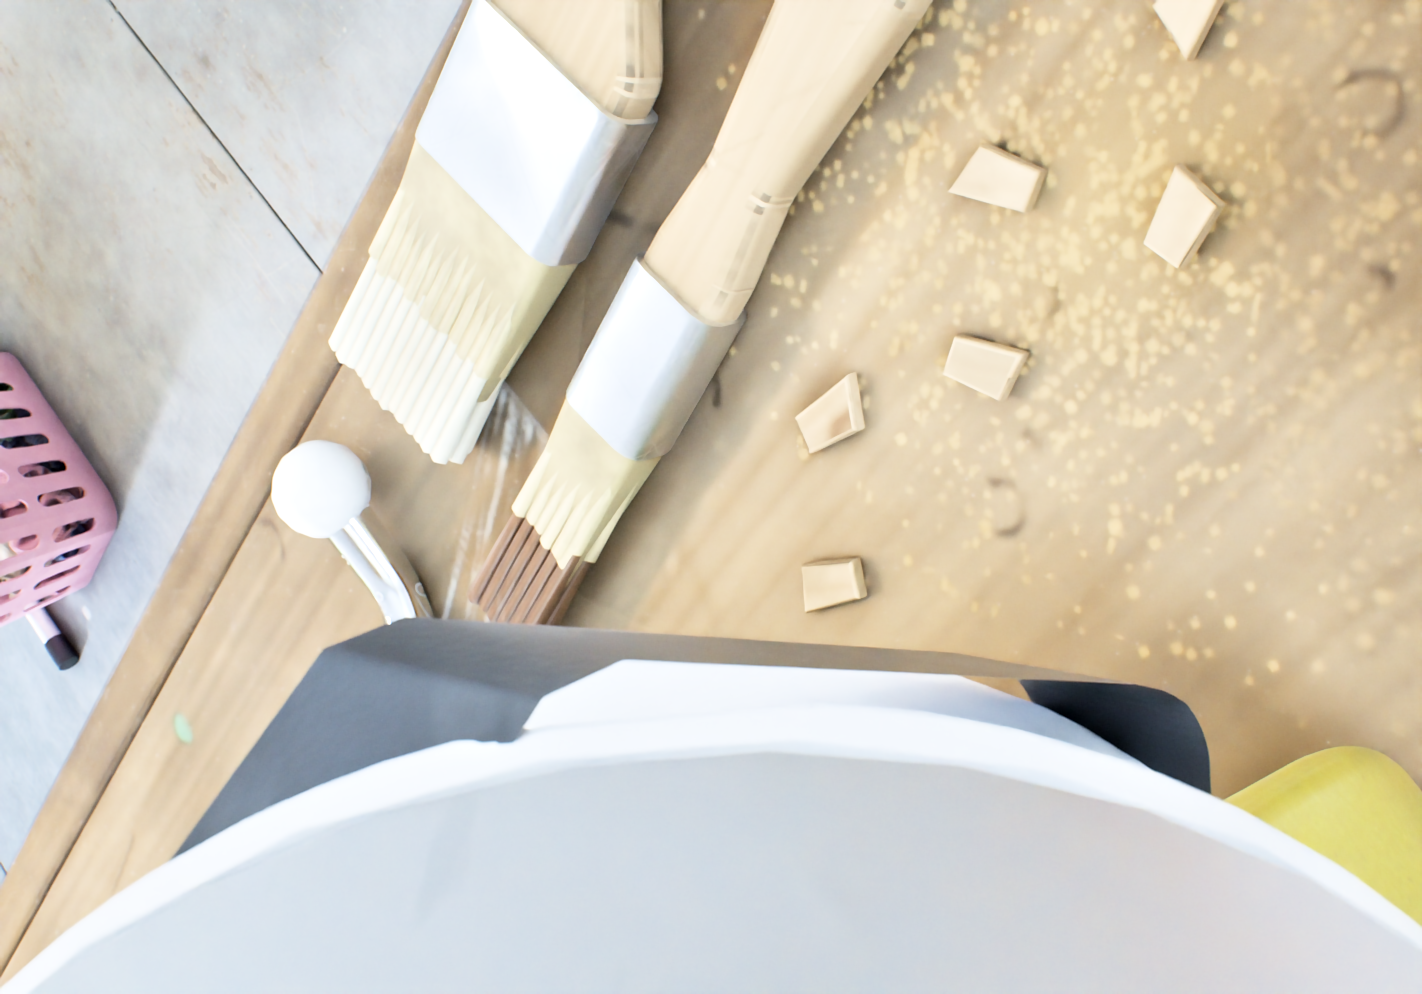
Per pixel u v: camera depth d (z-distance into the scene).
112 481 2.147
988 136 0.325
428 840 0.053
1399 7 0.277
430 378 0.410
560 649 0.065
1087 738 0.104
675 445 0.387
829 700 0.097
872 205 0.344
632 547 0.401
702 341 0.358
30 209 2.138
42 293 2.158
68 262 2.110
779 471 0.371
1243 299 0.302
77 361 2.141
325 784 0.061
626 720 0.060
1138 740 0.110
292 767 0.063
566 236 0.376
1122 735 0.111
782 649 0.084
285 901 0.052
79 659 2.277
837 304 0.353
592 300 0.394
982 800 0.054
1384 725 0.301
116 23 1.958
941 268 0.337
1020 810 0.054
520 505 0.399
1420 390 0.287
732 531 0.382
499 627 0.072
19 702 2.395
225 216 1.908
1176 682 0.324
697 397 0.374
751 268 0.352
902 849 0.050
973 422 0.339
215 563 0.502
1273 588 0.309
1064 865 0.051
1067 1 0.310
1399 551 0.294
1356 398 0.293
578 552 0.393
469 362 0.401
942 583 0.351
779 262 0.360
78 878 0.587
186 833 0.541
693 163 0.368
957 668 0.089
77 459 2.159
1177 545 0.318
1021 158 0.321
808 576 0.367
